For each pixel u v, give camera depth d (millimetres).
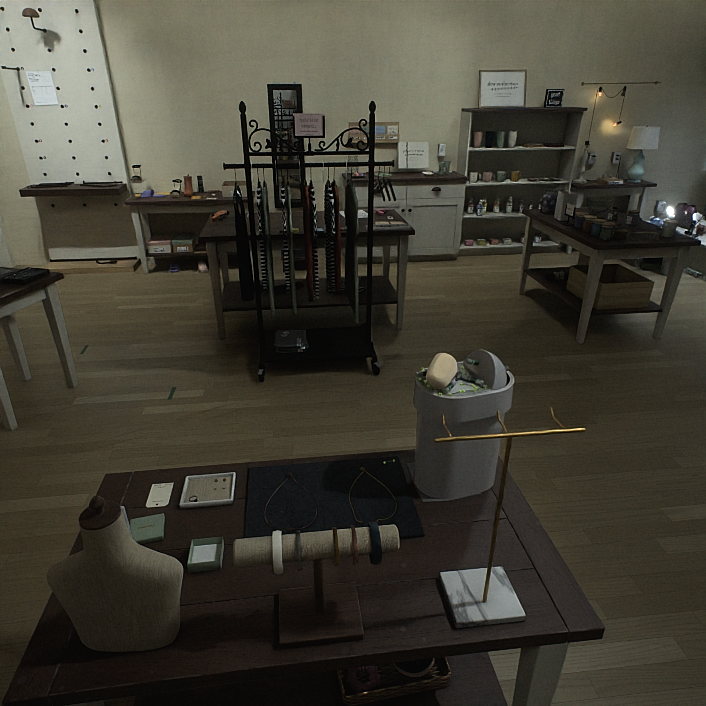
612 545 2205
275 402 3211
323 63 5245
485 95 5486
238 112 5342
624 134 5909
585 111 5750
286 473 1435
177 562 949
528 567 1163
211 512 1315
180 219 5726
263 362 3404
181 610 1070
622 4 5348
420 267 5656
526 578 1137
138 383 3425
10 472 2636
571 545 2204
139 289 5044
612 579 2054
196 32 5010
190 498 1350
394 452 1529
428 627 1034
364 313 4492
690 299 4762
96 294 4920
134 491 1385
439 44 5297
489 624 1037
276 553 933
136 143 5355
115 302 4735
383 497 1349
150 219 5690
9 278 2921
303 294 4222
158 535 1231
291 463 1485
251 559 937
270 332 3841
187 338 4045
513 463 2683
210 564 1149
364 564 1170
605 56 5536
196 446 2817
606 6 5337
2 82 5005
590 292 3757
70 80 4989
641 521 2327
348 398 3250
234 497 1363
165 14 4922
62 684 942
